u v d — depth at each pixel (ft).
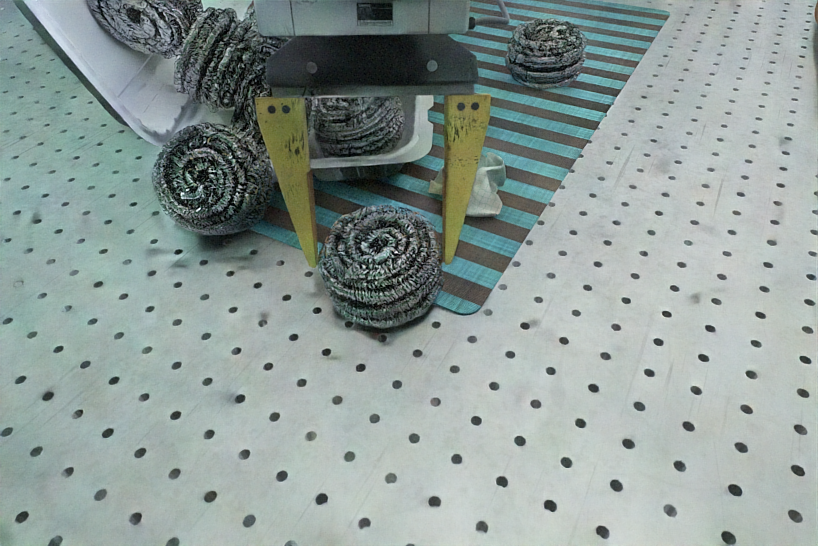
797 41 2.003
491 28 2.185
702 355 1.071
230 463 0.943
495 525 0.856
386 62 0.969
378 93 1.009
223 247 1.334
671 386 1.019
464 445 0.950
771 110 1.683
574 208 1.392
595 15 2.234
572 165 1.517
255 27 1.589
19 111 1.841
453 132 1.024
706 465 0.913
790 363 1.047
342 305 1.101
